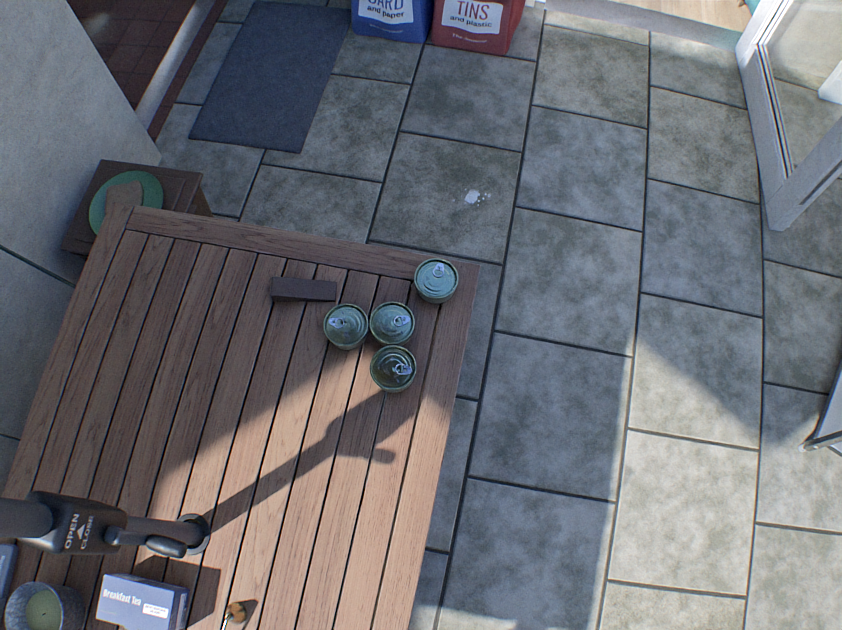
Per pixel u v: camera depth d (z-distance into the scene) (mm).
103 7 2438
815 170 1737
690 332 1916
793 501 1722
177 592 908
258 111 2193
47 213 1568
